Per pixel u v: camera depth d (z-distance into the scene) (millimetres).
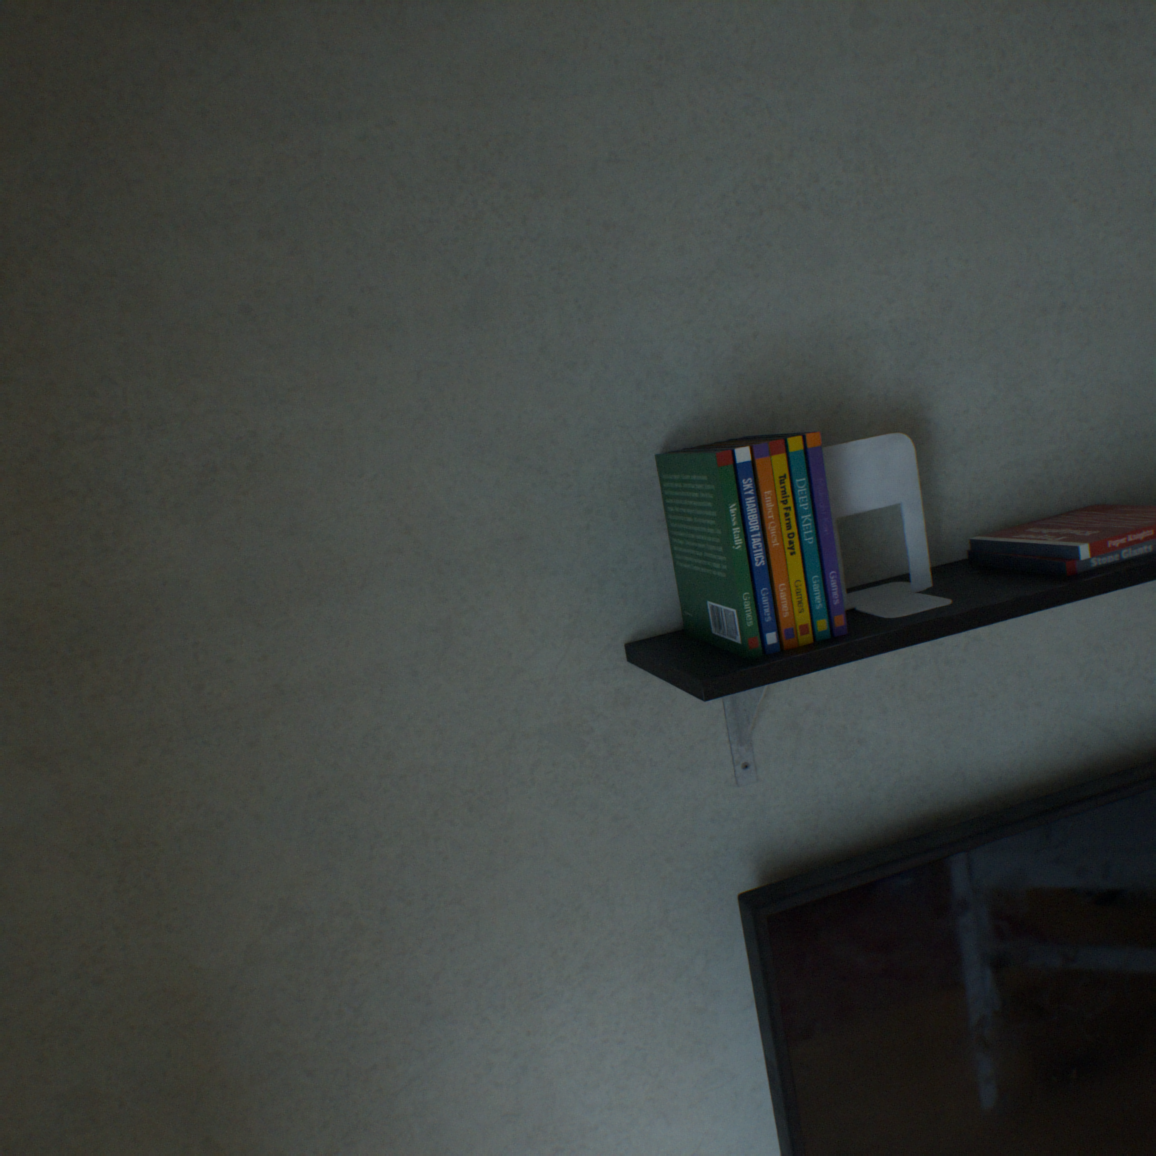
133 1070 909
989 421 1070
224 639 887
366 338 889
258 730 904
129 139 822
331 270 875
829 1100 996
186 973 911
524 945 996
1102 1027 1079
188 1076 923
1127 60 1064
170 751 885
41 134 804
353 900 945
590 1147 1042
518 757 972
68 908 878
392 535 915
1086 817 1041
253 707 900
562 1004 1015
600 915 1015
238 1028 930
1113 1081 1092
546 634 965
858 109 989
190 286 846
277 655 900
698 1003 1057
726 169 960
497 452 932
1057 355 1083
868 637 853
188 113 831
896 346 1030
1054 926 1046
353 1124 970
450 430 918
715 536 858
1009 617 889
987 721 1113
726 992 1064
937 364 1045
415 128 880
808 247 991
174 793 890
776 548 845
